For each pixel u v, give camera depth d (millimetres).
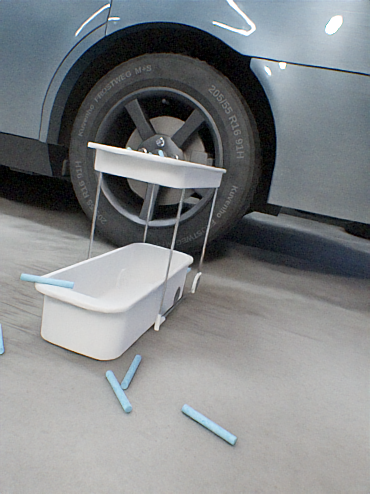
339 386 644
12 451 384
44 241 1140
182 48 1288
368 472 456
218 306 900
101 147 615
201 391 550
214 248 1528
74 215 1613
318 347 784
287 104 954
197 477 398
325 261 1737
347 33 900
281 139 973
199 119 1069
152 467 399
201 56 1265
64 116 1269
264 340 765
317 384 636
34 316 670
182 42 1233
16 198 1727
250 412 525
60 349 583
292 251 1818
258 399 559
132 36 1153
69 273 658
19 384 485
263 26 944
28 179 2455
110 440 424
